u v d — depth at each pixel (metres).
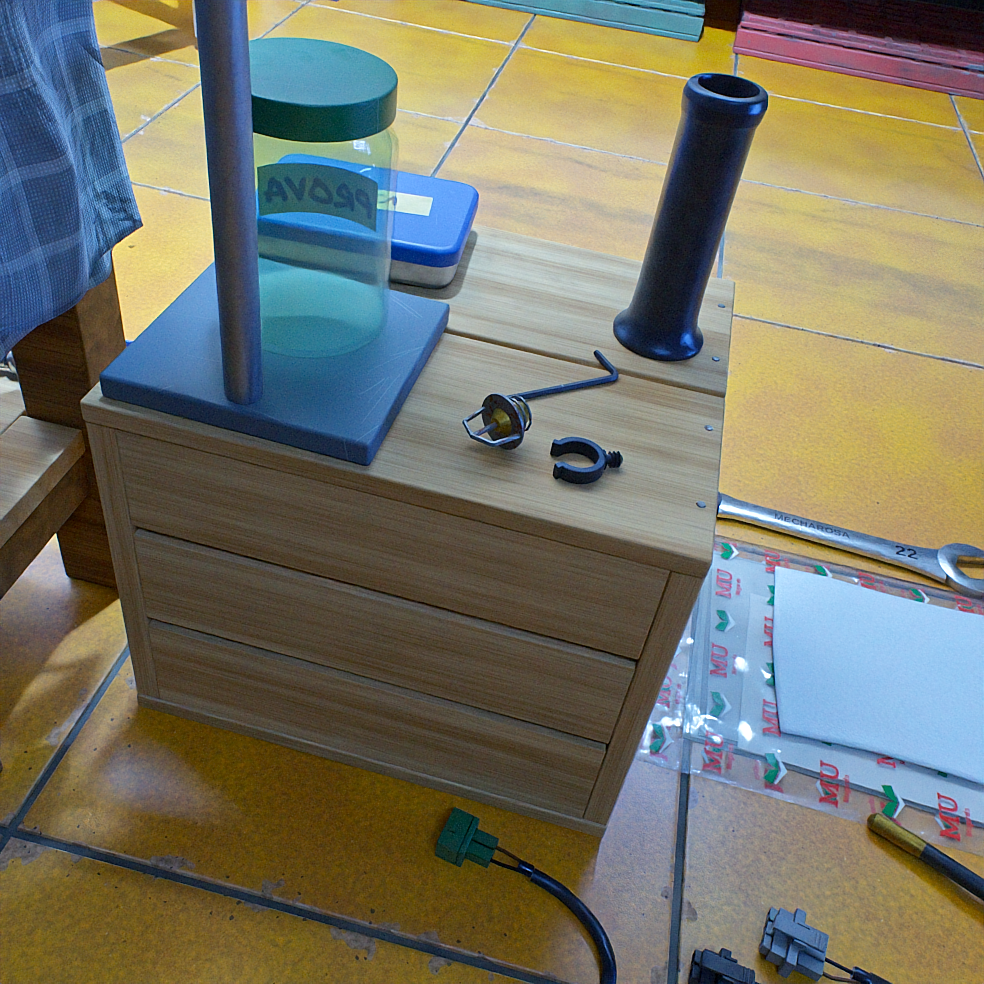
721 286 0.547
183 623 0.491
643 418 0.445
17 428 0.517
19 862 0.478
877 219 1.163
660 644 0.418
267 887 0.483
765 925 0.492
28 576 0.610
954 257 1.109
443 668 0.464
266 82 0.364
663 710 0.591
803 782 0.565
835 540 0.713
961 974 0.493
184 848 0.492
